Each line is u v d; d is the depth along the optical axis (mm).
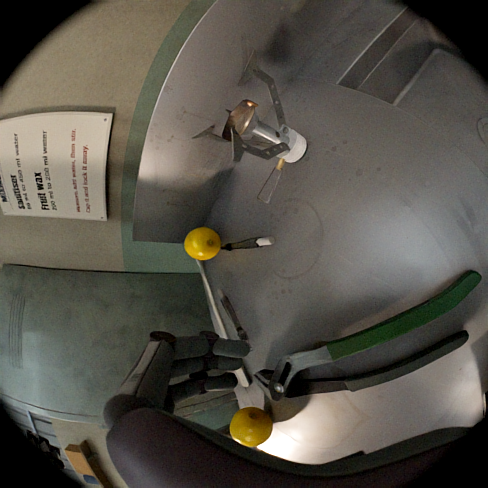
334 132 129
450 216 56
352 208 121
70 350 220
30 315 178
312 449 98
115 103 134
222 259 299
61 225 232
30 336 150
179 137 207
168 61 116
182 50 102
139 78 121
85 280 352
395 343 80
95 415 152
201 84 152
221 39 101
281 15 72
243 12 67
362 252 113
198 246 267
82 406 146
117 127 164
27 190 124
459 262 50
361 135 107
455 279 52
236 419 148
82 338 261
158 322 414
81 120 118
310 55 133
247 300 231
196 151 237
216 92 168
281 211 188
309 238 156
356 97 102
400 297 85
